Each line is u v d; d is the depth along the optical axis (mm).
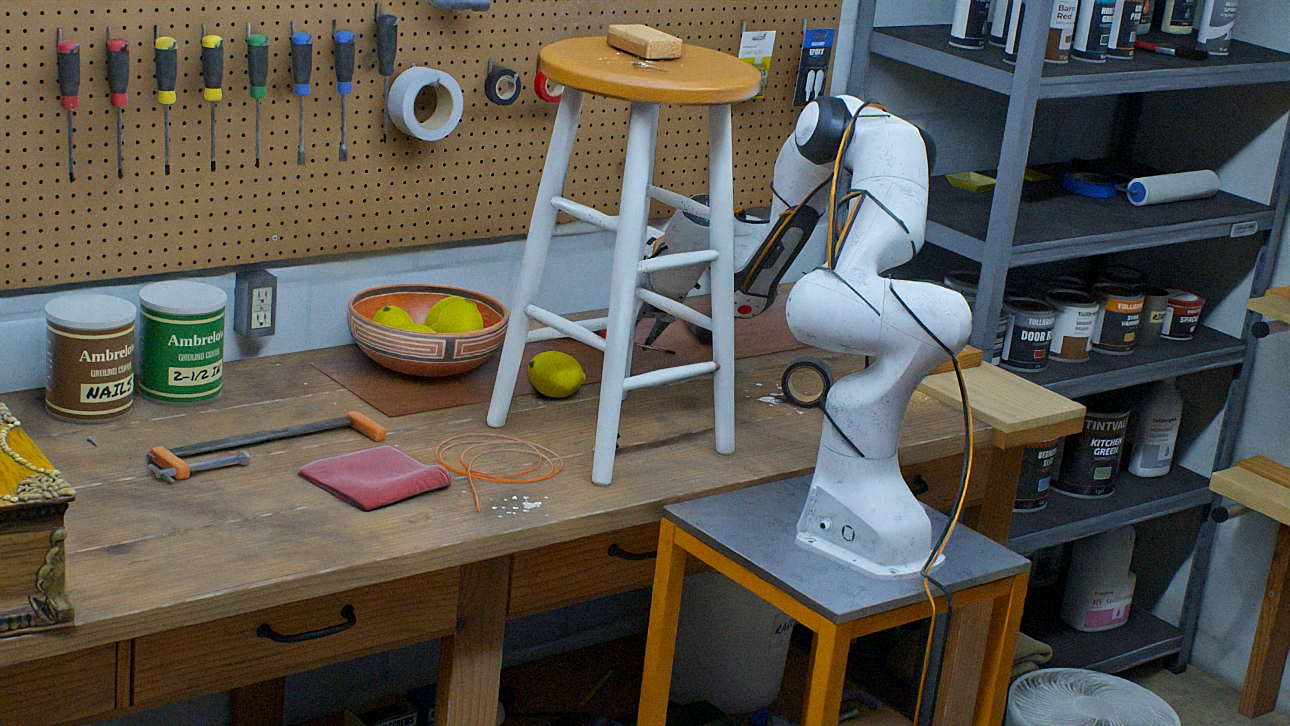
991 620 2978
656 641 3042
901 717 3934
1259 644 4431
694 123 3803
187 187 3201
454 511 2900
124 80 3019
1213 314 4523
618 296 2975
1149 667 4664
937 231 3895
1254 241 4415
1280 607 4392
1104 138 4596
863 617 2752
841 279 2815
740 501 3034
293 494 2897
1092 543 4516
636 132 2927
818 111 2989
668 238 3333
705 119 3816
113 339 3028
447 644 2973
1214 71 3991
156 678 2653
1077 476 4324
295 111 3275
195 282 3222
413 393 3309
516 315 3148
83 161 3079
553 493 2996
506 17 3465
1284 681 4499
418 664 3853
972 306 4004
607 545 3078
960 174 4210
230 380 3285
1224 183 4456
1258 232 4404
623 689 3884
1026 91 3666
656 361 3577
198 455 2991
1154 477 4495
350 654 2846
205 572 2640
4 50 2948
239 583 2621
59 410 3054
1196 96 4485
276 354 3420
